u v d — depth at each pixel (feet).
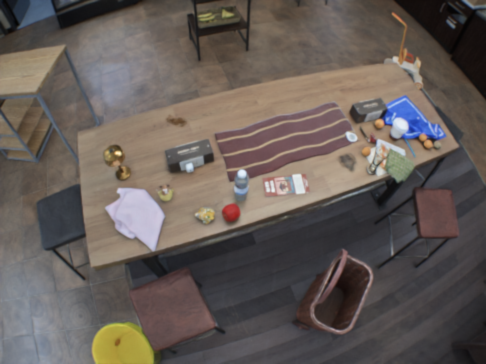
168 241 4.431
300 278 7.116
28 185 8.207
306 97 5.870
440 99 10.366
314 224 7.808
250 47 11.252
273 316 6.666
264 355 6.196
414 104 5.935
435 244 7.449
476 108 10.333
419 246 7.444
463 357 5.759
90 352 5.994
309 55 11.116
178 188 4.861
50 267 7.010
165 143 5.283
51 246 5.182
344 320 5.524
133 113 9.561
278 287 7.011
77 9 11.900
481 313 6.294
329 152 5.226
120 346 6.145
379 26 12.684
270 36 11.663
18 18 13.091
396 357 5.956
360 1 13.923
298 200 4.786
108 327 5.325
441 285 6.829
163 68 10.624
